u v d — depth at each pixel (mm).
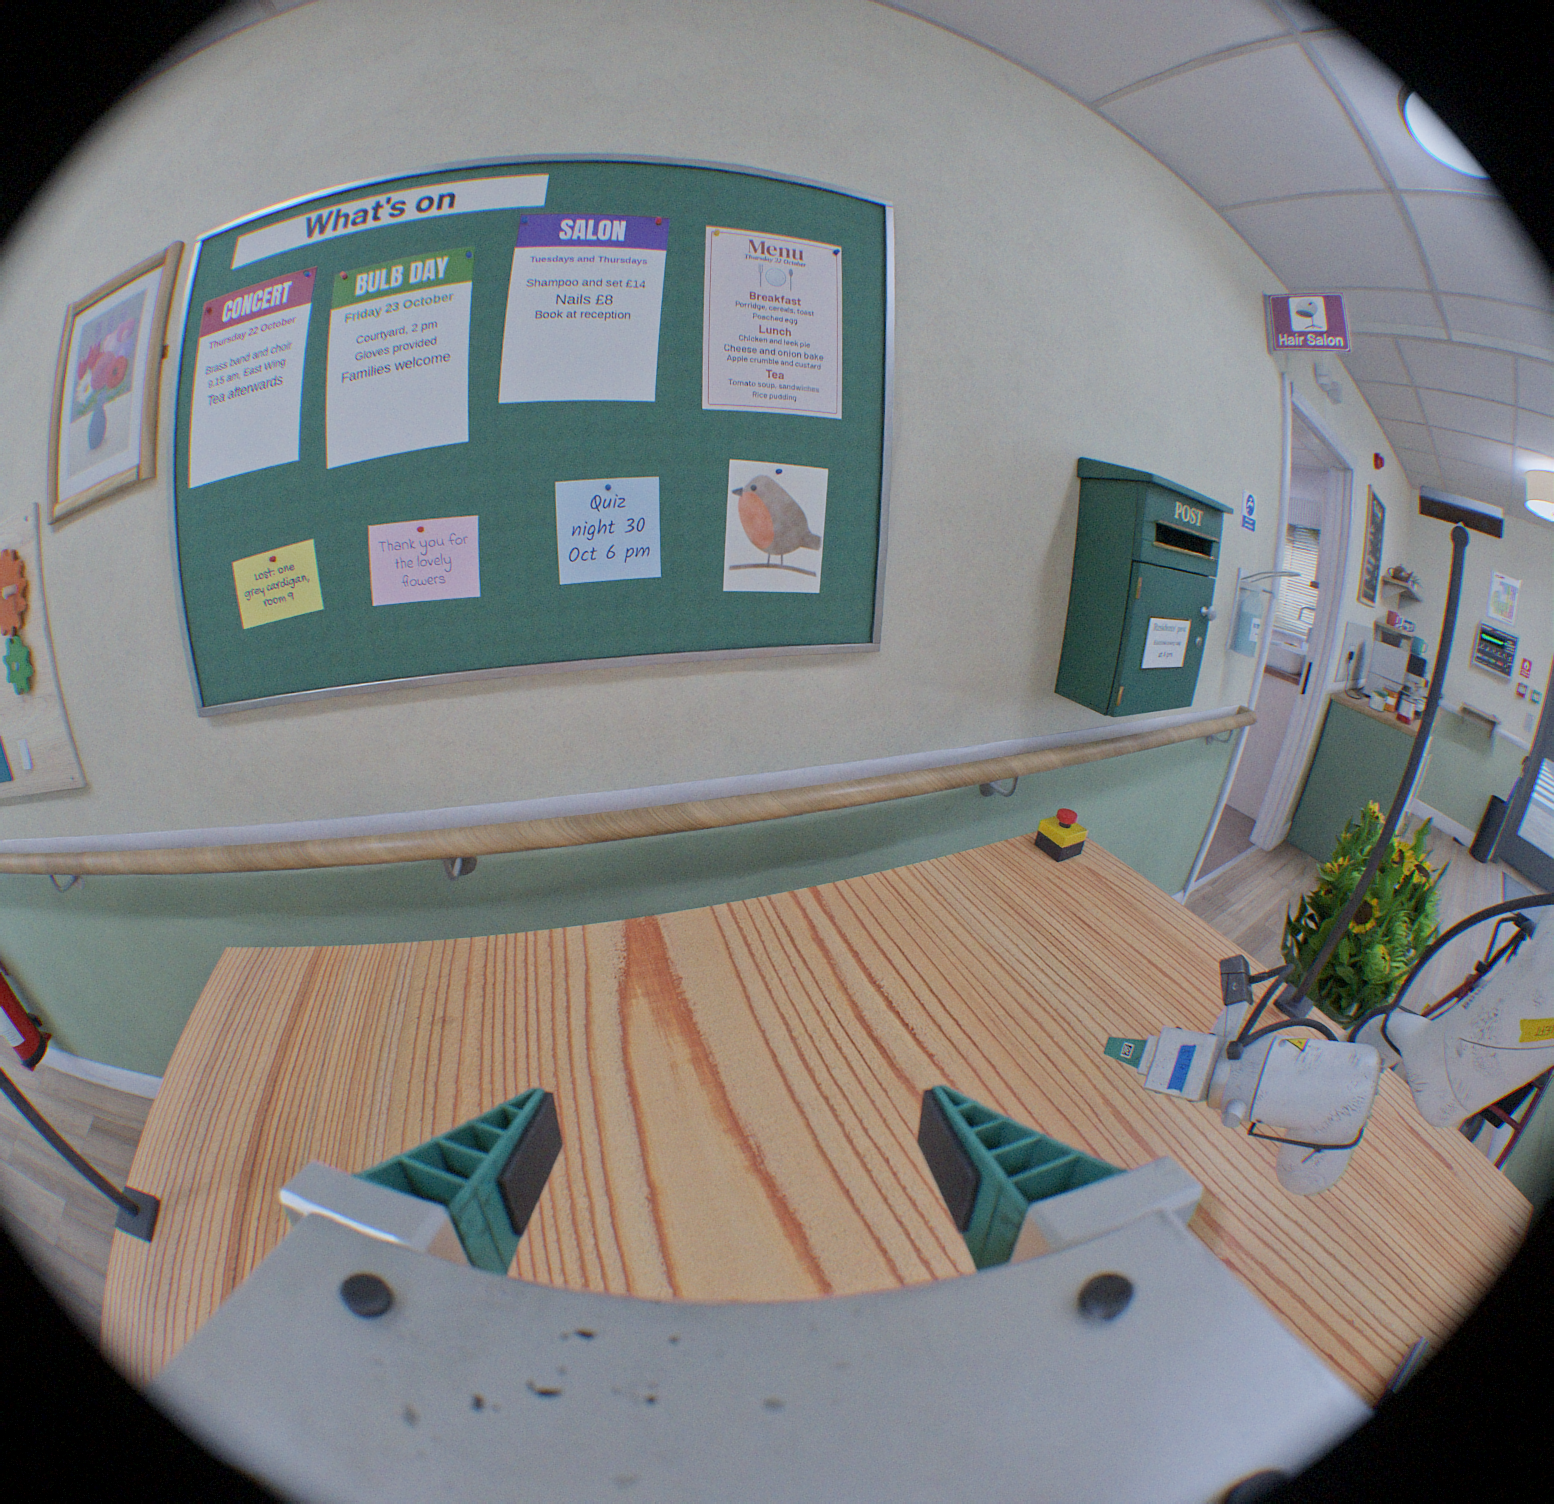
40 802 416
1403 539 2043
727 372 660
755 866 996
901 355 732
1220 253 804
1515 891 1141
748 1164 421
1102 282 765
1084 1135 414
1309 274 763
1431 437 1156
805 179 553
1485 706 1622
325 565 574
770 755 921
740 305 625
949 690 994
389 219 405
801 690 895
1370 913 590
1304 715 1907
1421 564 2050
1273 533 1241
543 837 743
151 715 521
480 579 663
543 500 653
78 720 442
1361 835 679
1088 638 979
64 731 418
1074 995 607
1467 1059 91
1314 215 492
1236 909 1778
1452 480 1382
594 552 701
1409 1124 231
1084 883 835
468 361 545
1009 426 834
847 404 729
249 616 547
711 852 954
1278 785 2079
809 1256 330
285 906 716
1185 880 1758
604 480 669
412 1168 61
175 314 313
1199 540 945
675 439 678
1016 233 683
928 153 581
